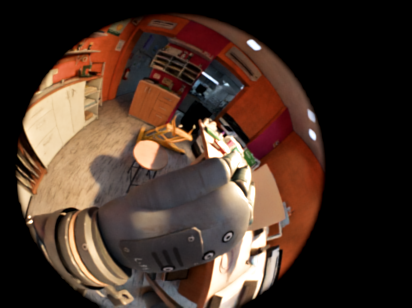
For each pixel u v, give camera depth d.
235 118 1.791
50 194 0.436
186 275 0.488
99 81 0.777
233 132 1.345
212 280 0.132
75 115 0.735
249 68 0.672
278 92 0.651
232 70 1.013
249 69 0.689
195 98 3.155
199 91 3.164
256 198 0.328
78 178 0.782
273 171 1.601
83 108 0.821
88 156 0.982
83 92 0.619
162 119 1.832
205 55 0.781
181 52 0.848
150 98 1.494
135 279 0.479
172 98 1.459
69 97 0.445
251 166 1.402
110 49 0.518
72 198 0.635
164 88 1.399
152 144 0.813
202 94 3.338
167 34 0.544
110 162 1.133
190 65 1.071
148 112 1.735
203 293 0.101
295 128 0.787
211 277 0.142
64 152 0.759
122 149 1.340
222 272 0.159
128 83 2.205
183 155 2.014
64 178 0.653
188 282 0.470
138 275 0.531
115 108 1.790
